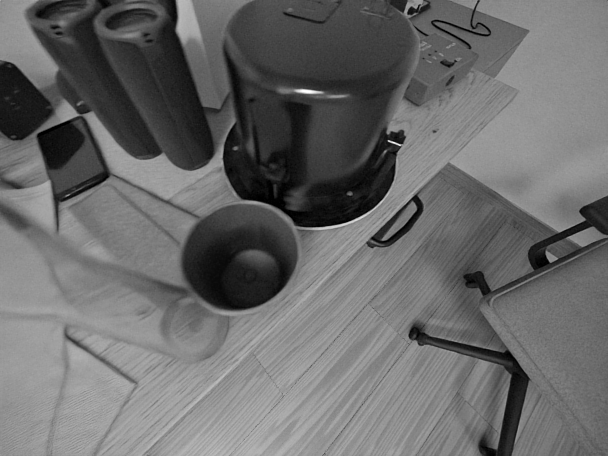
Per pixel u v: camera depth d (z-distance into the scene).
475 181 1.228
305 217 0.343
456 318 0.988
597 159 0.870
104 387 0.255
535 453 0.794
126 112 0.325
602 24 0.705
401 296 1.030
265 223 0.273
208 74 0.380
